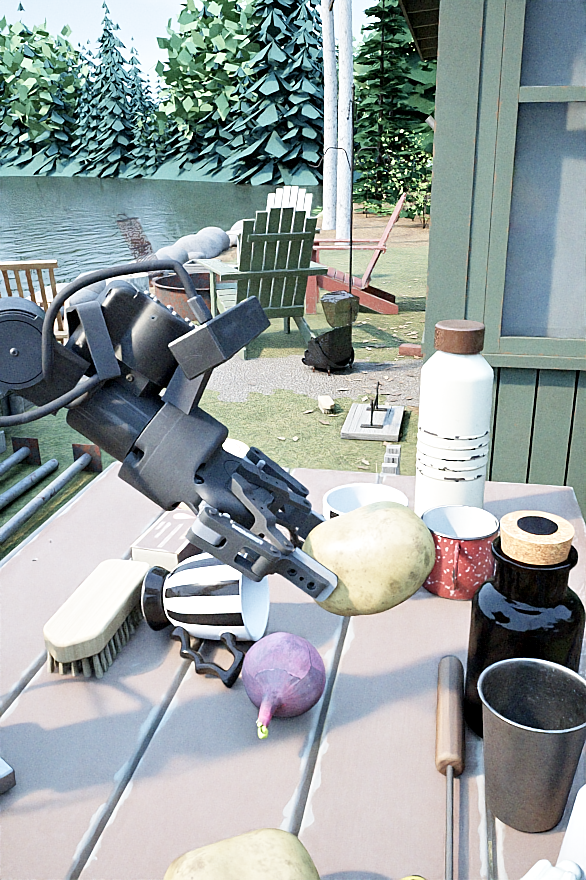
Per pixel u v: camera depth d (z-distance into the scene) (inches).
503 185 75.77
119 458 22.02
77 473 121.74
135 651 31.44
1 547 102.83
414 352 198.50
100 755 25.93
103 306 20.97
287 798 24.08
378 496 35.84
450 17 71.72
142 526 42.08
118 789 24.72
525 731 21.06
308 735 26.73
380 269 352.08
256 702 26.66
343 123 427.95
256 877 18.27
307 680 26.32
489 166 75.43
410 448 136.44
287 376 181.64
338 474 48.71
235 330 20.24
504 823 22.84
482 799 24.00
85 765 25.50
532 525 24.61
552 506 44.08
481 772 25.07
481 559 34.15
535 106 75.48
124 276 219.82
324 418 152.45
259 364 192.35
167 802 23.96
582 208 75.36
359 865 21.78
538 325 79.77
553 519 25.20
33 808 23.79
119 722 27.46
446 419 38.36
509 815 22.57
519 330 82.73
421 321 239.53
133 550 37.02
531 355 80.48
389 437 139.40
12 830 22.99
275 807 23.75
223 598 29.75
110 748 26.24
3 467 122.26
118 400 21.51
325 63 512.10
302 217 188.84
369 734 26.79
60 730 27.08
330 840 22.60
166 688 29.23
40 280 168.59
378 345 210.74
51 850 22.32
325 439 141.14
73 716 27.77
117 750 26.15
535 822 22.35
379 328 230.50
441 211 77.47
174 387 21.46
